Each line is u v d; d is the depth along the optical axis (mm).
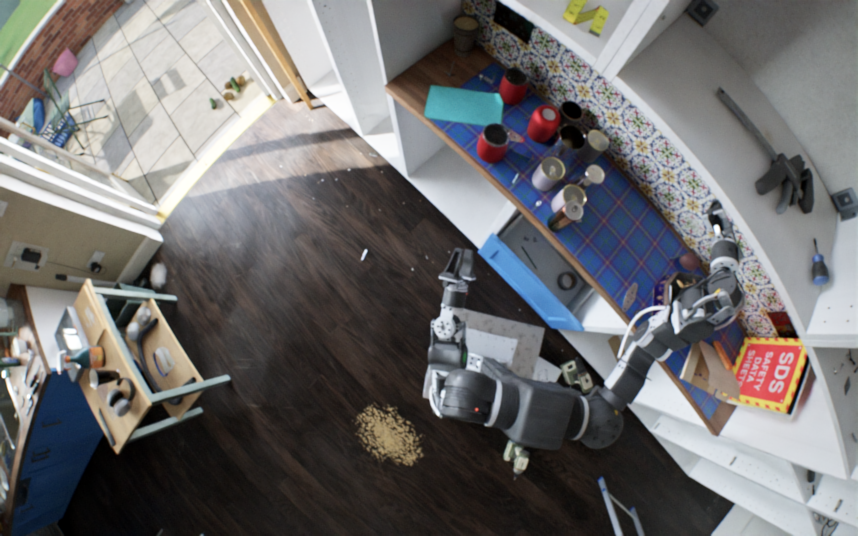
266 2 1164
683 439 1348
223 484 1671
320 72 1869
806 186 348
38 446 941
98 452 1650
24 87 1747
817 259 336
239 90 2006
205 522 1621
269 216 1898
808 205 342
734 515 1532
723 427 861
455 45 988
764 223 359
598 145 892
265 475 1691
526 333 1349
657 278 931
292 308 1828
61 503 1358
